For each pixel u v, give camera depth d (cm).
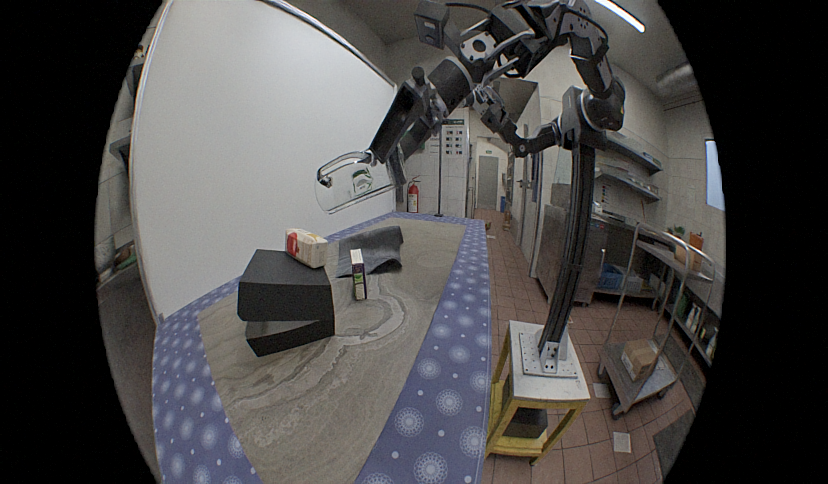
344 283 45.1
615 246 147.2
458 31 17.7
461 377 22.4
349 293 41.1
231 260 40.0
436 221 116.3
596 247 118.4
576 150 34.9
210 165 28.8
